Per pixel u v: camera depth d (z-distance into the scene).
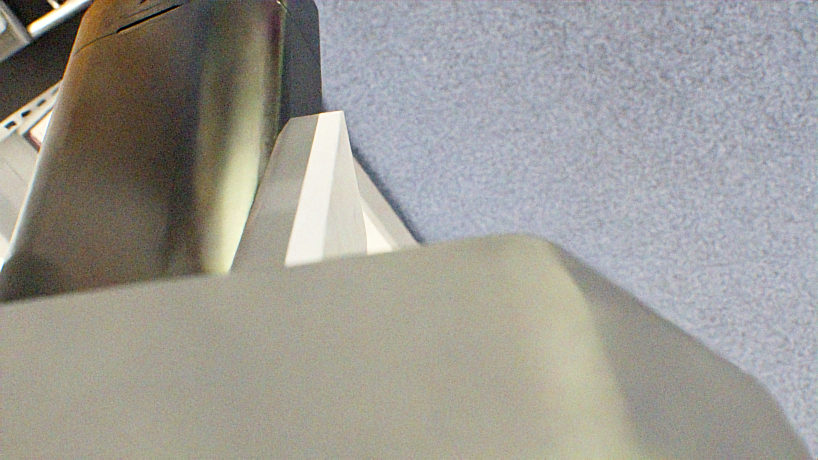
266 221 0.069
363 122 1.991
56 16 1.619
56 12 1.619
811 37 1.368
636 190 1.752
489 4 1.606
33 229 0.105
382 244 2.061
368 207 2.028
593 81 1.617
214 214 0.095
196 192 0.098
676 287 1.890
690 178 1.668
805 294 1.735
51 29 1.966
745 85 1.478
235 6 0.126
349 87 1.933
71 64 0.134
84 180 0.108
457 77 1.765
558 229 1.936
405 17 1.720
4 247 1.334
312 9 0.151
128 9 0.136
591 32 1.547
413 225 2.169
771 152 1.545
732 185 1.634
